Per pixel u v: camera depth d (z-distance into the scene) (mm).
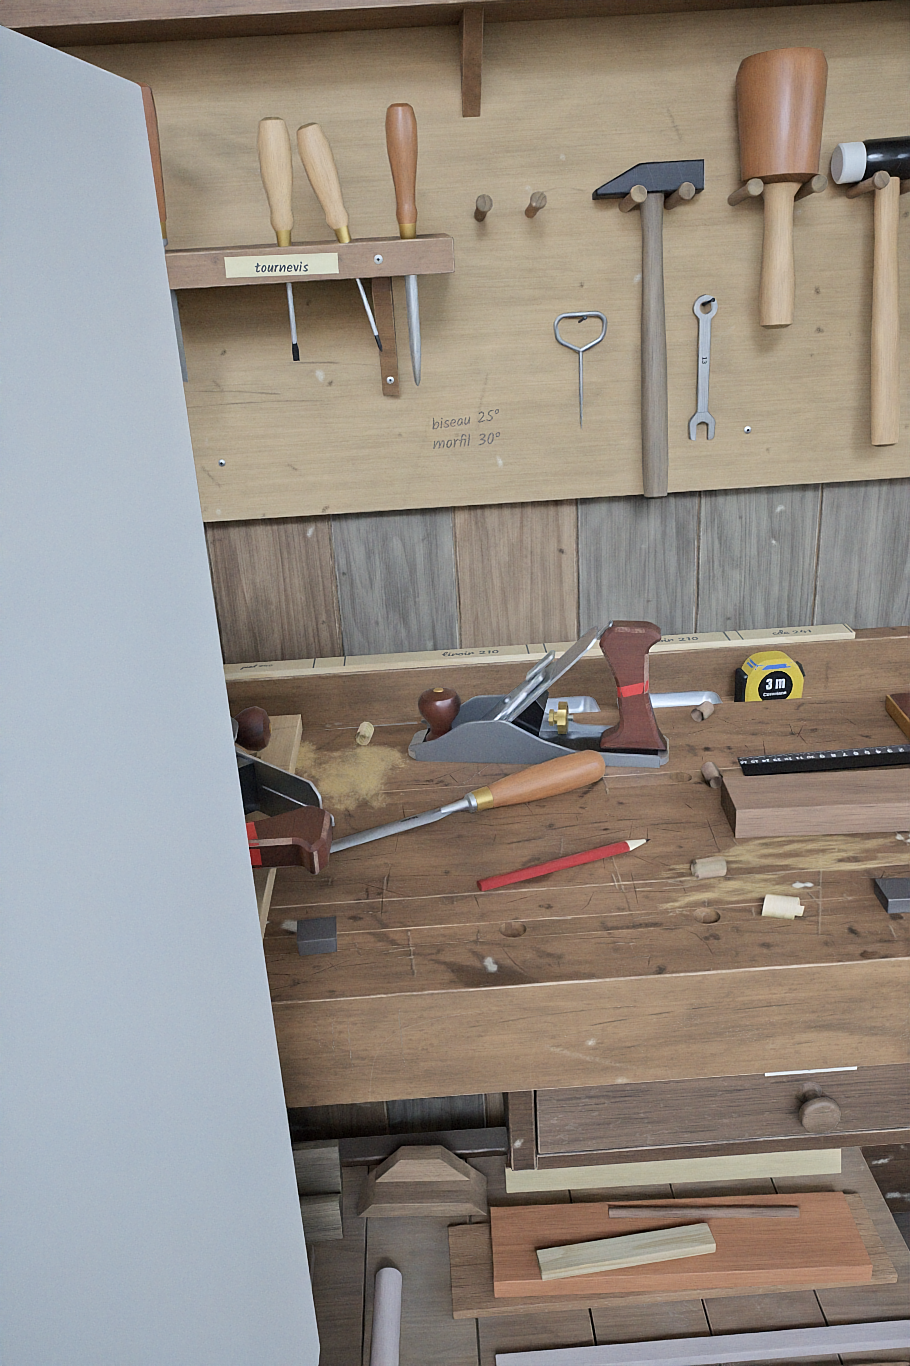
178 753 348
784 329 1229
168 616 346
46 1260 220
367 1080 792
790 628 1333
